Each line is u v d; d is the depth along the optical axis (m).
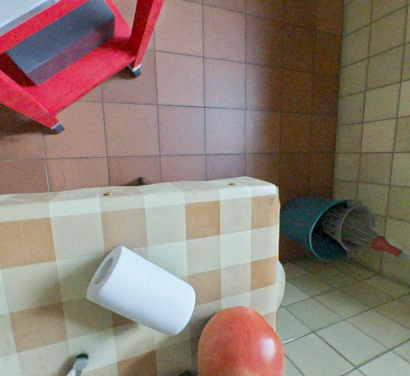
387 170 1.075
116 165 0.899
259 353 0.185
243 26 1.011
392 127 1.042
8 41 0.277
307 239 0.987
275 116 1.138
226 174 1.082
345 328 0.796
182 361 0.242
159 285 0.179
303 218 1.049
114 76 0.852
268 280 0.270
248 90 1.064
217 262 0.241
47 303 0.186
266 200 0.253
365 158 1.163
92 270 0.196
